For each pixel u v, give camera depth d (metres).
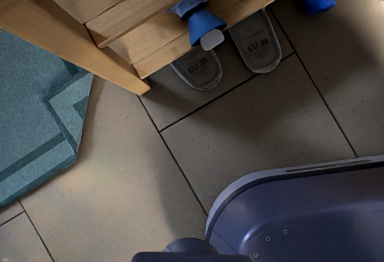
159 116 0.948
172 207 0.948
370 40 0.935
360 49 0.936
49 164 0.946
